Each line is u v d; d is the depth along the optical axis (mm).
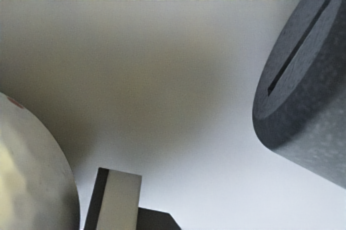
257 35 134
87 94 140
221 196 147
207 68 137
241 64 136
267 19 133
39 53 138
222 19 133
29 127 122
